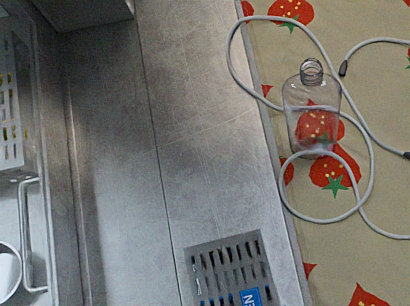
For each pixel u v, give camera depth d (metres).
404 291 0.466
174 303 0.448
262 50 0.546
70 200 0.471
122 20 0.538
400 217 0.487
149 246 0.464
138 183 0.483
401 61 0.538
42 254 0.464
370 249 0.478
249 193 0.477
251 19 0.542
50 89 0.484
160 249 0.463
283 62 0.541
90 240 0.467
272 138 0.516
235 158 0.488
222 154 0.490
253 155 0.489
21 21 0.541
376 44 0.545
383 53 0.542
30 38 0.487
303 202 0.494
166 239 0.466
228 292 0.413
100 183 0.483
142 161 0.489
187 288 0.452
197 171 0.485
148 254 0.462
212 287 0.415
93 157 0.492
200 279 0.417
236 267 0.419
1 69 0.481
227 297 0.412
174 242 0.464
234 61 0.520
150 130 0.499
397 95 0.526
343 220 0.487
